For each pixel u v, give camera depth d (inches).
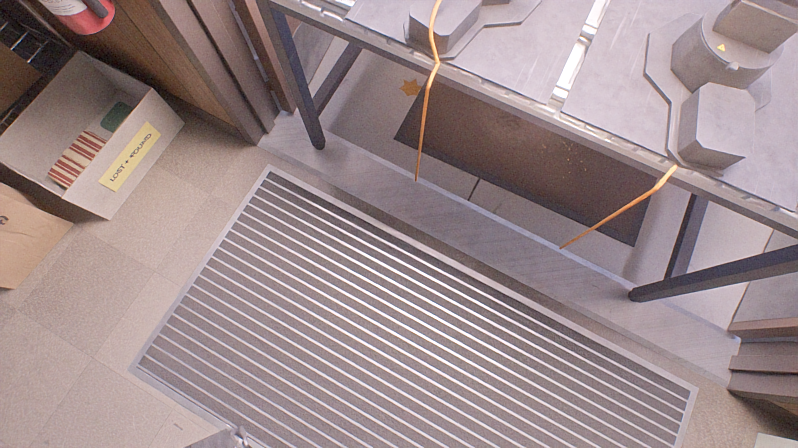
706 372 51.47
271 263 55.10
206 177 58.64
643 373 51.46
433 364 51.58
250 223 56.67
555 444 49.08
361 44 33.19
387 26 29.23
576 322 53.25
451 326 52.87
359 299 53.82
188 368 51.21
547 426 49.64
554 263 55.26
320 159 59.37
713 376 51.35
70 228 56.33
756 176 26.12
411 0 29.91
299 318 53.01
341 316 53.13
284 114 61.46
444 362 51.61
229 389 50.55
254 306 53.40
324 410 49.96
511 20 29.03
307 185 58.29
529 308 53.66
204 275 54.56
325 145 60.02
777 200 25.66
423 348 52.12
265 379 50.92
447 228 56.55
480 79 29.70
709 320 53.45
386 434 49.25
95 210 53.75
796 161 26.44
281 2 32.62
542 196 57.98
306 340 52.29
